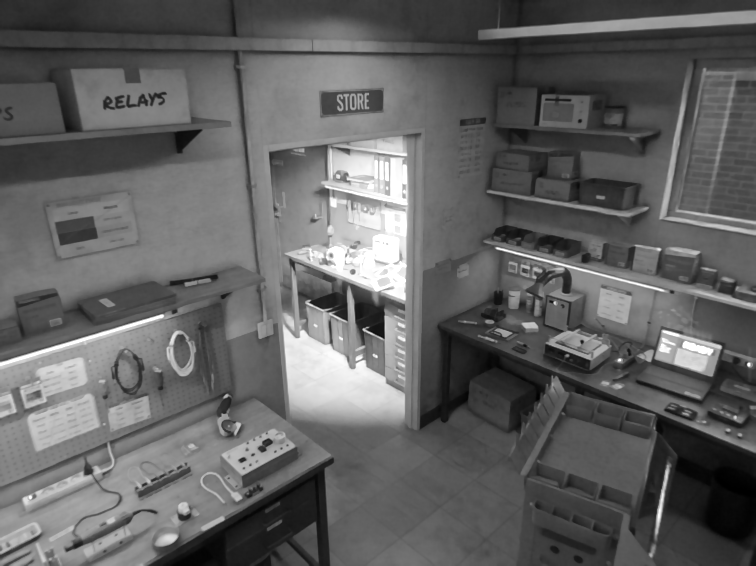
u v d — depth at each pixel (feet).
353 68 8.863
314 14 8.127
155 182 7.180
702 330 10.337
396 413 13.470
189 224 7.651
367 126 9.379
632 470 6.790
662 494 6.919
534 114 10.805
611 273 10.501
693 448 11.052
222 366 8.592
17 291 6.419
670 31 9.449
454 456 11.947
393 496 10.851
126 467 7.618
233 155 7.832
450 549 9.636
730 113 18.262
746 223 9.645
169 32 6.815
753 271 9.470
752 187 18.348
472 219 12.118
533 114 10.821
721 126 18.236
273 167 19.798
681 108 9.697
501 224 12.950
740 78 17.705
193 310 8.040
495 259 13.166
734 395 9.429
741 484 10.079
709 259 9.931
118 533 6.509
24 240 6.332
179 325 7.905
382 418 13.285
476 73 10.939
